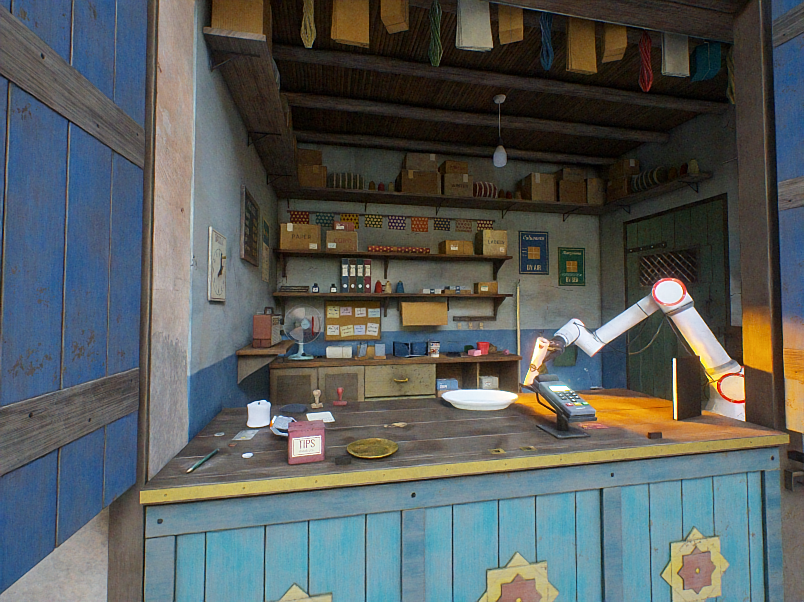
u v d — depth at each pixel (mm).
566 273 3582
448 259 3270
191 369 1146
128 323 799
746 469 1185
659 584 1126
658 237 3022
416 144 3051
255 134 1943
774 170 1267
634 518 1117
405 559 963
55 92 595
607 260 3564
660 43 1841
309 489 897
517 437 1152
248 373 1740
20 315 536
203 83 1239
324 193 2953
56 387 603
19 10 532
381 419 1337
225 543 894
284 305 3038
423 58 2077
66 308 623
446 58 2077
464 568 1008
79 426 652
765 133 1264
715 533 1171
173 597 857
